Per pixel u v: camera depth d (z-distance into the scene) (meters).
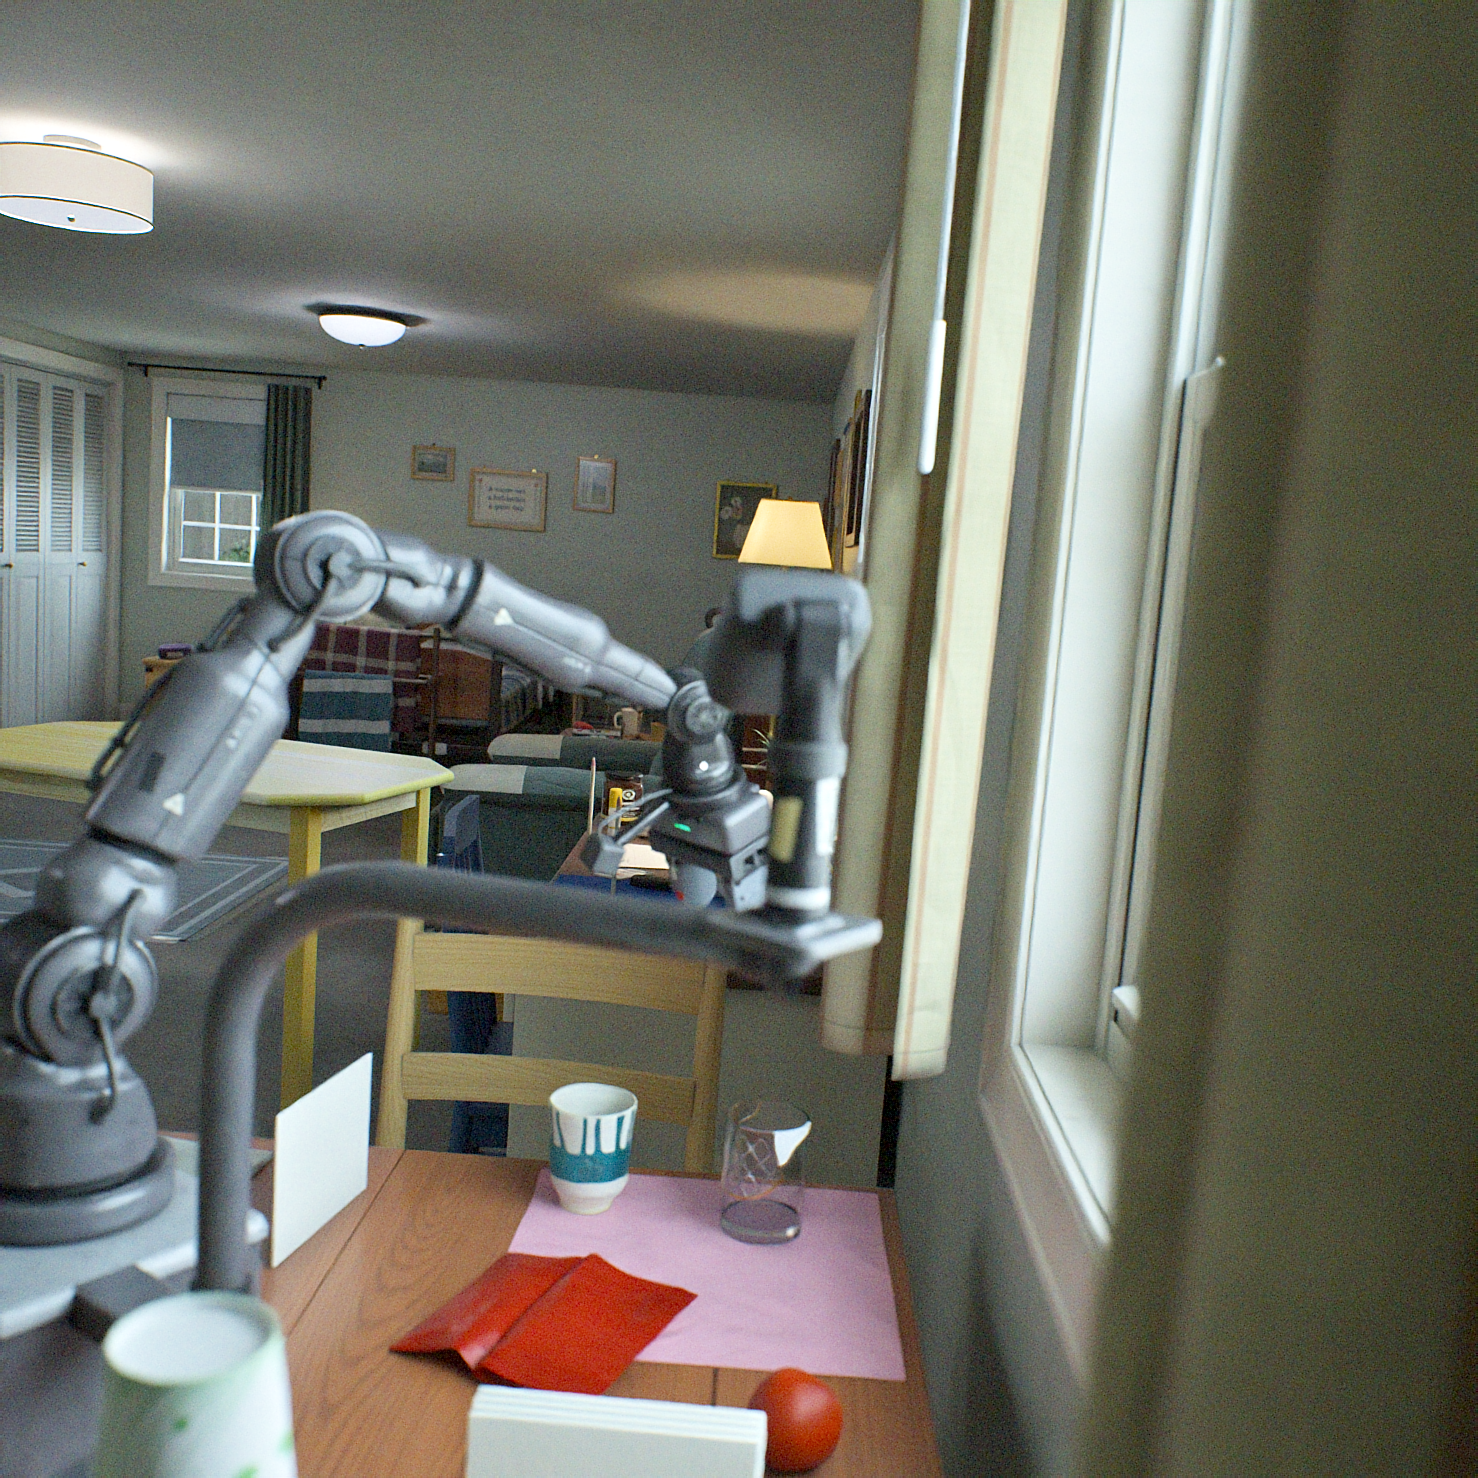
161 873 0.895
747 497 8.796
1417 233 0.192
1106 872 1.233
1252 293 0.245
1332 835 0.203
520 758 5.095
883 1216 1.364
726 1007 2.128
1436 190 0.191
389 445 8.809
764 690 0.678
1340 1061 0.203
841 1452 1.001
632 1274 1.221
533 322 6.264
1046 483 1.251
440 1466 0.955
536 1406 0.810
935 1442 1.021
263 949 0.714
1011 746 1.302
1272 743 0.211
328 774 3.450
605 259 4.725
